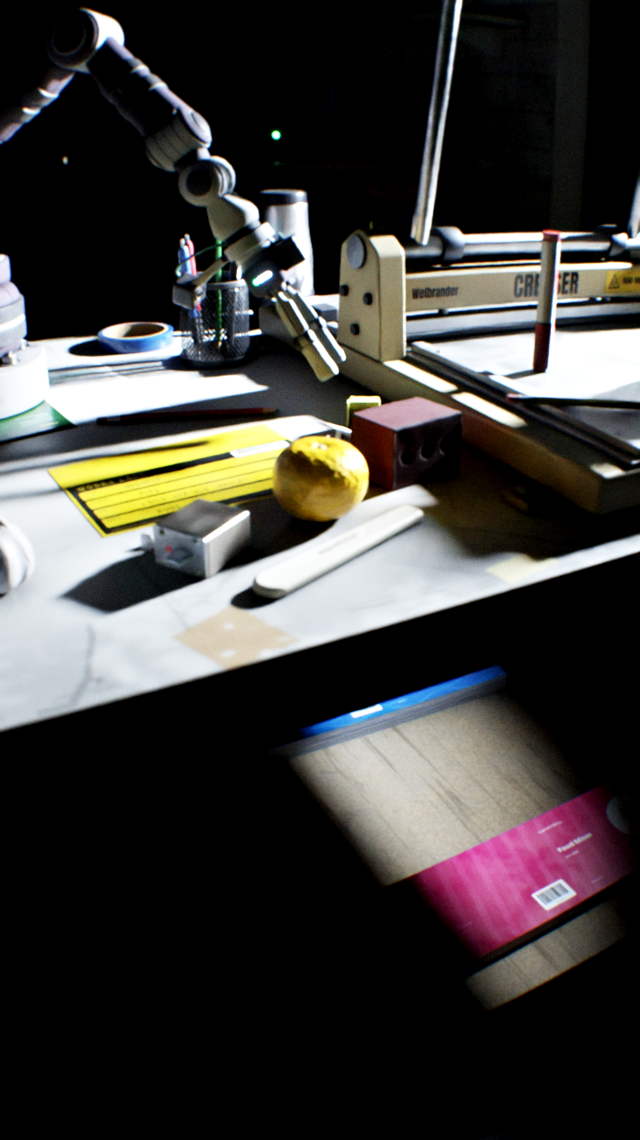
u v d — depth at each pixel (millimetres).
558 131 2313
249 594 578
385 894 1066
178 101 722
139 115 723
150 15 4820
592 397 792
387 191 2259
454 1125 996
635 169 2179
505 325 1021
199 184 732
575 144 2357
